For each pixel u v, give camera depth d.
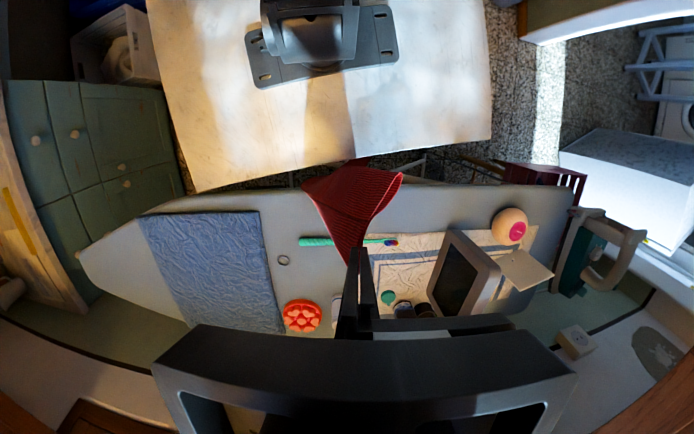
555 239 0.390
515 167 0.738
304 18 0.114
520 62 0.964
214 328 0.053
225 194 0.331
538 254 0.404
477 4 0.207
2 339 0.296
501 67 0.984
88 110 0.529
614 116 1.059
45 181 0.400
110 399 0.302
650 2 0.247
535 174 0.641
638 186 0.681
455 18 0.217
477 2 0.205
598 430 0.120
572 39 0.869
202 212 0.339
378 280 0.405
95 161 0.589
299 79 0.241
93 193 0.586
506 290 0.439
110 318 0.513
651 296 0.397
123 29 0.731
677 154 0.520
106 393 0.310
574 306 0.517
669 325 0.315
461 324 0.058
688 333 0.246
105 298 0.588
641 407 0.089
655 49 0.703
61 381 0.289
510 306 0.469
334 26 0.119
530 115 1.093
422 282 0.412
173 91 0.241
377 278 0.402
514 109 1.082
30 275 0.420
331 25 0.118
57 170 0.439
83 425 0.229
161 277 0.396
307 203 0.339
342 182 0.201
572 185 0.712
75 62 0.641
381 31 0.219
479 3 0.206
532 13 0.757
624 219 0.827
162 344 0.467
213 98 0.250
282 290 0.411
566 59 0.929
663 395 0.074
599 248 0.339
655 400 0.079
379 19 0.213
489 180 1.268
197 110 0.255
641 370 0.266
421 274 0.403
